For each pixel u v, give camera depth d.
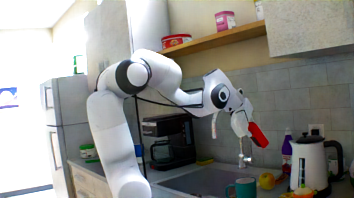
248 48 1.492
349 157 1.077
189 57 1.871
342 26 0.779
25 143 4.160
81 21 3.536
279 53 0.984
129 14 1.807
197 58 1.812
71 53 4.745
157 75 0.925
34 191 4.156
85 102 2.453
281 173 1.306
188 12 1.834
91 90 2.381
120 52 1.909
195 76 1.843
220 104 1.076
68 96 2.361
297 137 1.292
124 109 2.622
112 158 0.808
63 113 2.324
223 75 1.148
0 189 3.812
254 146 1.507
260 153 1.478
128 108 2.560
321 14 0.832
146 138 2.367
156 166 1.668
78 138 2.389
